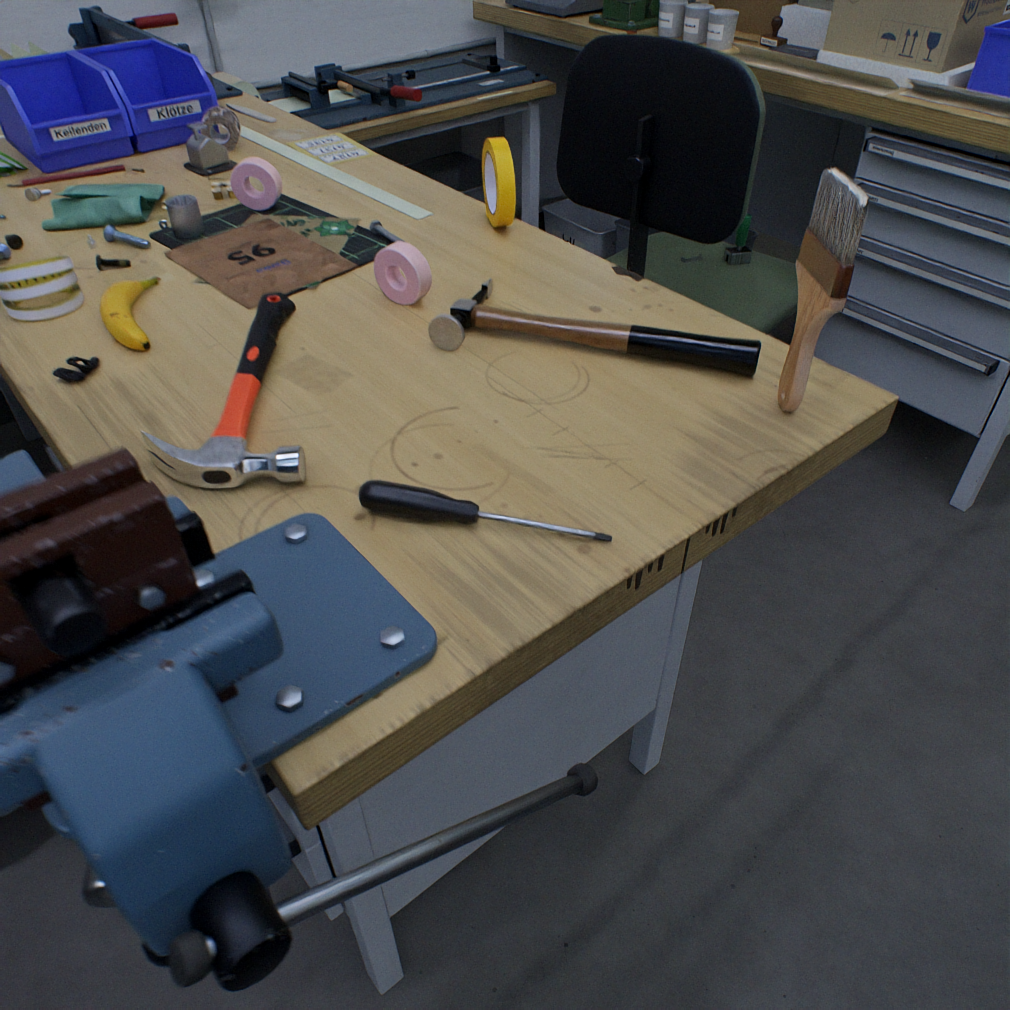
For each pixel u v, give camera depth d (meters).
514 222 1.166
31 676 0.321
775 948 1.226
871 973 1.200
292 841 0.937
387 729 0.532
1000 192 1.591
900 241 1.786
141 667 0.325
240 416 0.760
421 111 2.095
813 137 2.462
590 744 1.211
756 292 1.718
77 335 0.924
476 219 1.175
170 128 1.400
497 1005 1.169
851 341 1.985
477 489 0.716
